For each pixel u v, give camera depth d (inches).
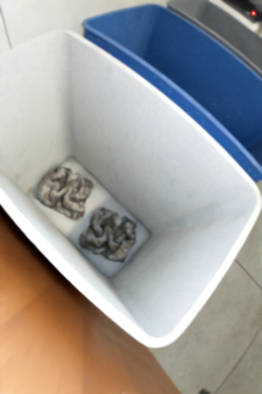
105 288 10.34
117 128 14.28
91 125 16.59
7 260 7.05
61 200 23.71
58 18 11.09
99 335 8.51
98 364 5.45
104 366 5.62
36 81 11.98
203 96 17.77
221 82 15.31
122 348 9.28
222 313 26.09
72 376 3.77
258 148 15.24
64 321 6.74
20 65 9.89
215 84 15.88
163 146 12.22
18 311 4.59
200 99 18.28
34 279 8.10
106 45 10.71
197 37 13.50
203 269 8.84
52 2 9.58
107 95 12.21
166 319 7.81
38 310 5.73
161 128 11.17
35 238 6.68
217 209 12.44
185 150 11.09
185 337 24.23
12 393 2.07
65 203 22.59
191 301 7.52
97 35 10.26
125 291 15.19
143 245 24.35
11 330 3.59
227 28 17.67
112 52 10.91
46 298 7.35
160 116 10.52
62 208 22.48
